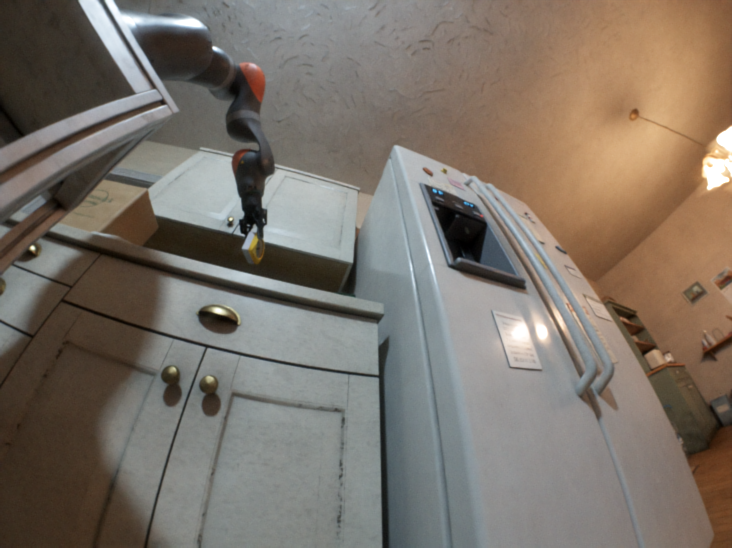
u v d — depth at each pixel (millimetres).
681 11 788
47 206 257
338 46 1441
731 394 1225
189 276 502
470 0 1169
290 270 1202
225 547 218
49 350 267
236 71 648
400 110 1799
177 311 436
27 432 179
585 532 199
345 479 345
